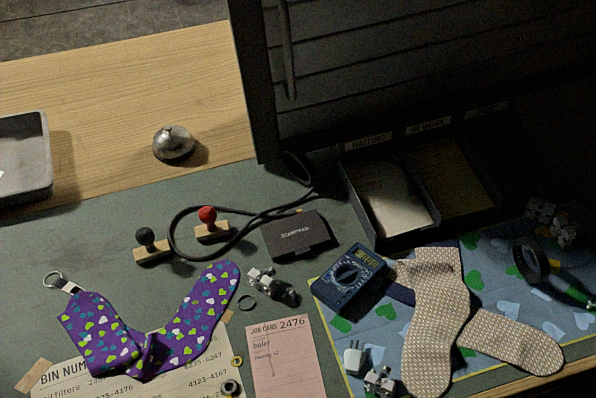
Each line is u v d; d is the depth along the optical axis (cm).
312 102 121.7
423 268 113.8
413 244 119.5
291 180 129.2
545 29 127.8
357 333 108.6
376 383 98.8
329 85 119.7
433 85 129.4
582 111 160.2
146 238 112.4
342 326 109.4
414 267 113.5
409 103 131.1
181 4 318.5
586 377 108.1
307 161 122.8
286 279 115.2
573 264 116.5
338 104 124.4
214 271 116.0
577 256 117.6
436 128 129.0
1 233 122.1
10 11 314.1
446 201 121.6
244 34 104.4
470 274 115.3
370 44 115.3
